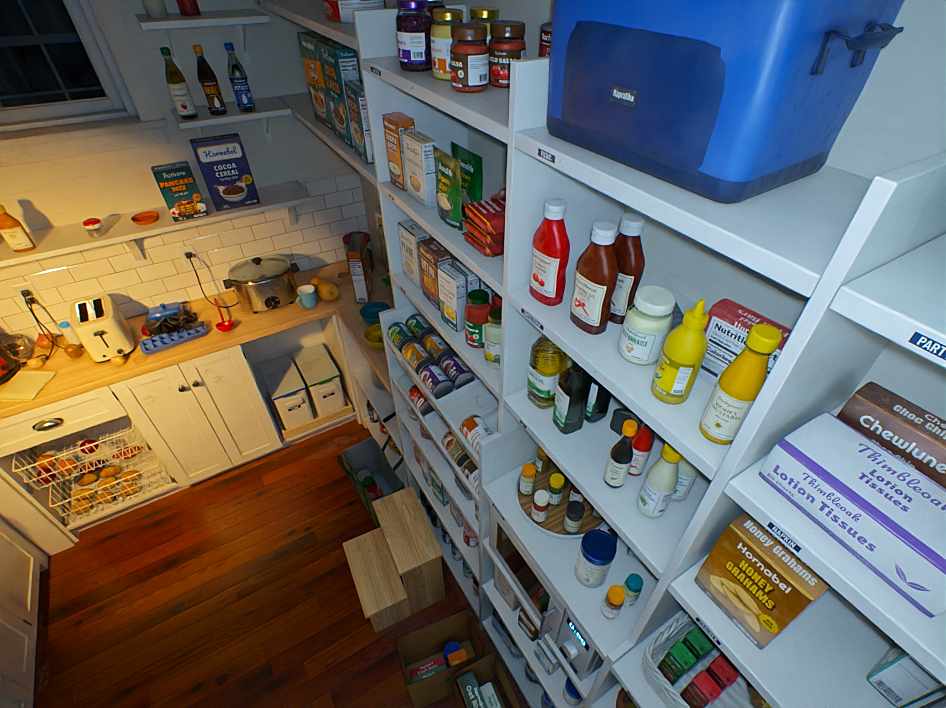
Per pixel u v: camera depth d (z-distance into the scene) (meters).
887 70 0.630
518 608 1.829
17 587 2.083
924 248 0.533
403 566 1.964
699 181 0.607
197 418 2.430
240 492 2.718
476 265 1.119
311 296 2.428
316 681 2.042
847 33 0.500
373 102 1.339
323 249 2.735
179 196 2.044
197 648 2.130
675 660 1.001
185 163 2.021
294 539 2.514
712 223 0.572
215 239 2.405
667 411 0.785
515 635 1.759
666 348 0.747
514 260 0.997
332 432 3.049
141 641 2.147
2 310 2.110
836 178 0.683
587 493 1.048
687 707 0.953
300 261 2.703
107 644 2.136
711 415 0.716
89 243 1.947
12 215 1.957
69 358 2.166
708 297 0.987
